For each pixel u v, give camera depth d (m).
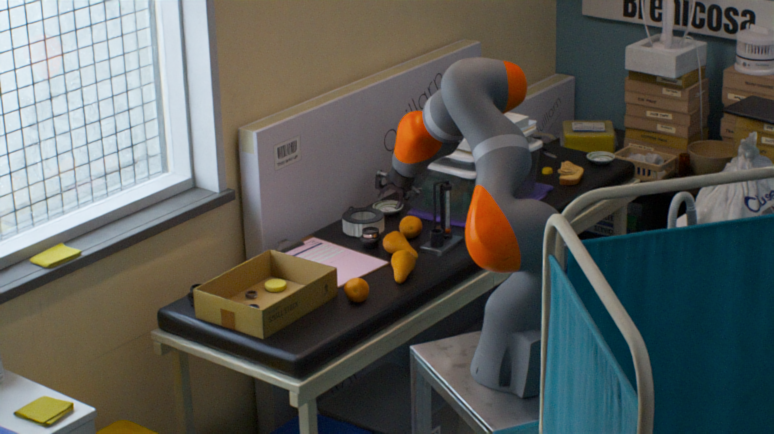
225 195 4.336
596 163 4.973
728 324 2.917
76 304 3.994
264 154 4.333
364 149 4.713
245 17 4.284
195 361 4.431
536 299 3.477
